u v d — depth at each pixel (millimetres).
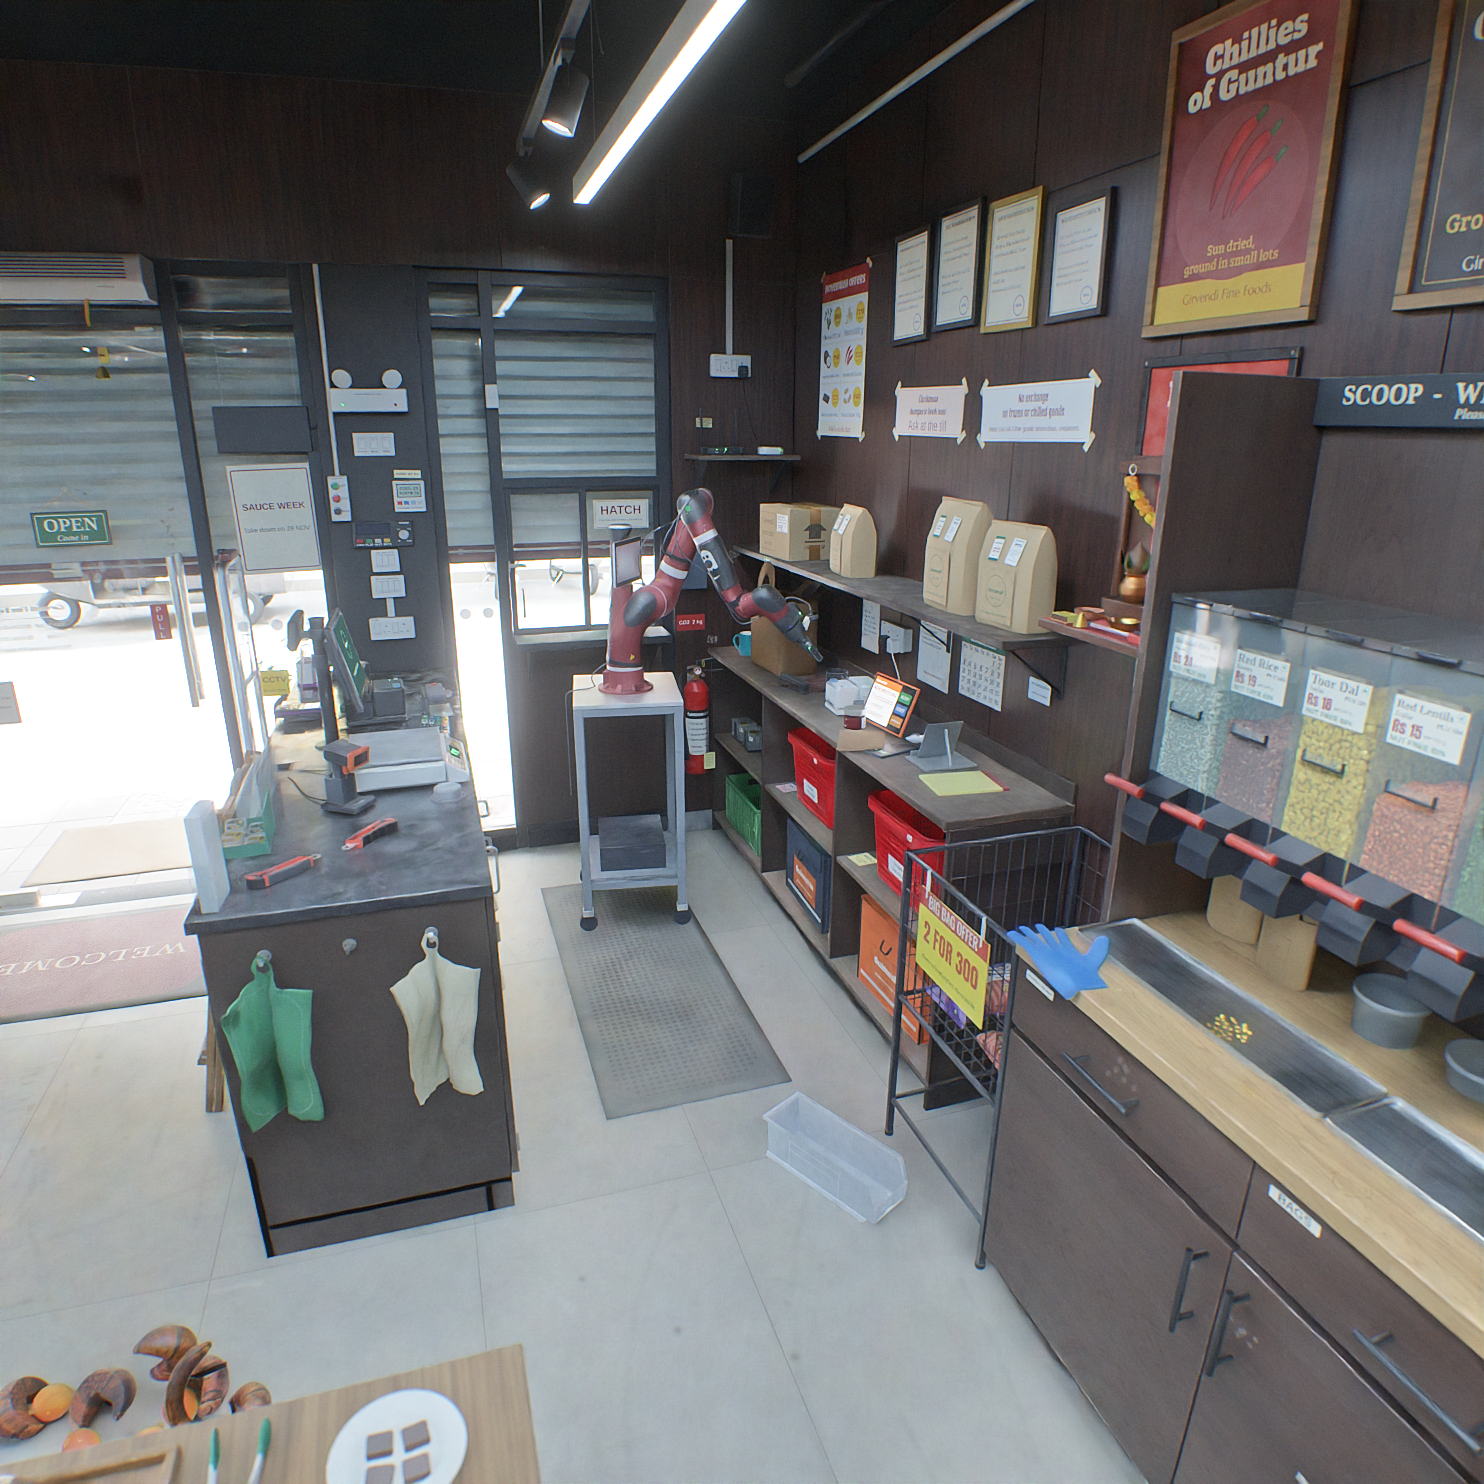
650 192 3691
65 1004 3143
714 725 4446
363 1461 883
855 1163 2471
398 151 3385
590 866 3710
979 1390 1886
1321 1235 1229
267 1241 2168
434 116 3386
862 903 3072
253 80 3182
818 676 3835
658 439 4037
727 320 3921
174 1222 2275
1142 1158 1573
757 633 3965
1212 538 1692
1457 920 1240
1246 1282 1363
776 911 3835
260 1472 864
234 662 2951
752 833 4121
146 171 3165
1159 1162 1527
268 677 3857
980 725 2948
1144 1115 1554
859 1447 1776
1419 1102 1382
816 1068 2884
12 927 3632
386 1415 922
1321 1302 1235
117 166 3135
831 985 3321
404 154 3394
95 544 3502
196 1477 866
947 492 2998
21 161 3045
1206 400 1601
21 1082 2760
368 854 2211
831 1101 2739
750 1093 2772
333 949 2008
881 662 3562
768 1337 2006
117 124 3099
